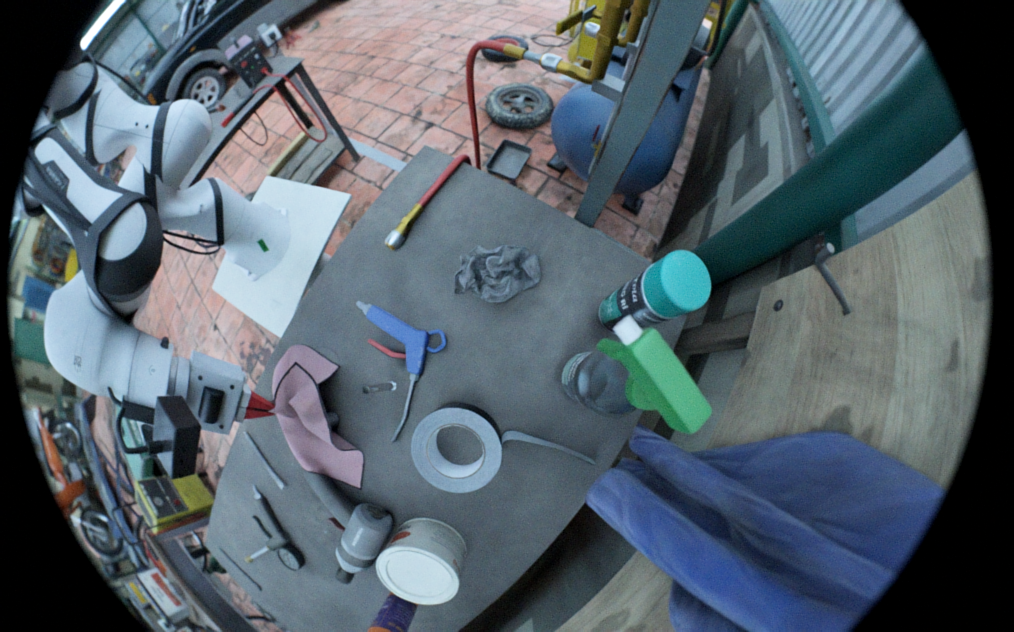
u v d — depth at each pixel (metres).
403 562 0.267
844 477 0.053
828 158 0.198
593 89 0.321
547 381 0.414
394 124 1.636
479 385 0.415
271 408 0.283
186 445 0.122
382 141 1.599
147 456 0.601
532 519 0.356
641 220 1.412
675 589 0.099
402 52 1.903
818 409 0.116
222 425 0.215
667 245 1.218
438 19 2.078
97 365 0.071
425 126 1.616
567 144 0.986
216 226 0.340
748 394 0.210
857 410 0.078
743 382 0.227
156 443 0.099
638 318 0.319
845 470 0.055
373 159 1.556
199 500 0.789
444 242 0.475
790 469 0.097
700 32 0.578
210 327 1.309
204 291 1.375
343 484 0.370
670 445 0.199
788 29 0.511
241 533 0.316
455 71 1.775
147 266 0.122
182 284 1.400
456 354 0.428
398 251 0.473
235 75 2.256
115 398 0.084
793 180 0.283
